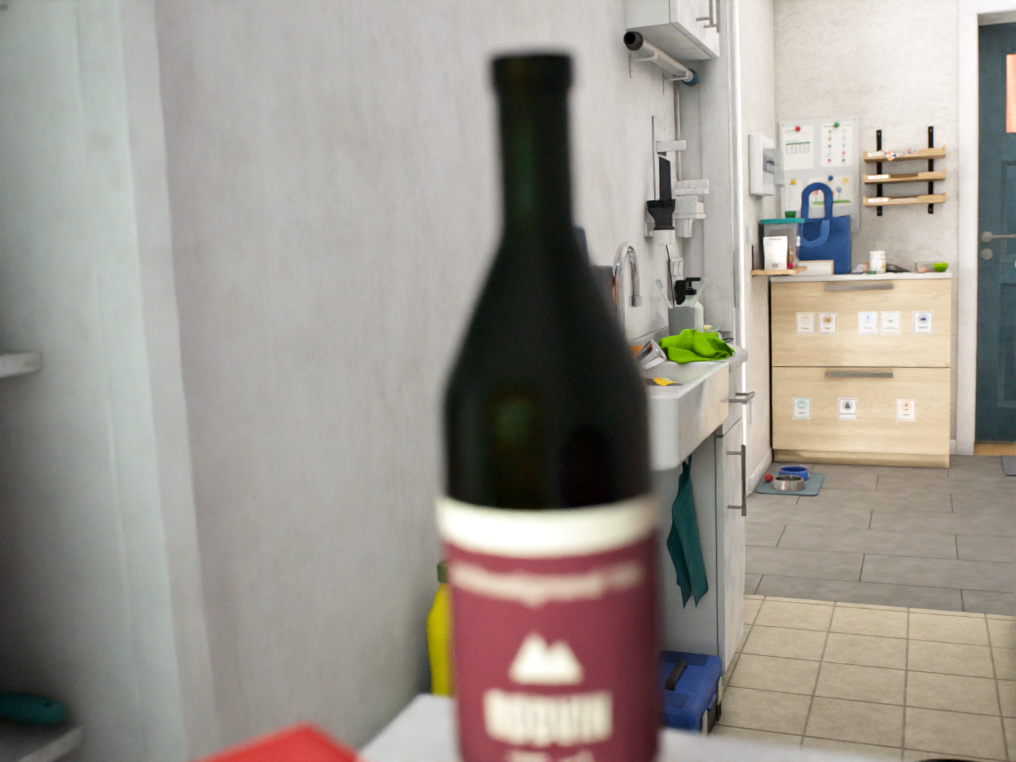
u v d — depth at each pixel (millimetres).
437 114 1454
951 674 2437
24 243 882
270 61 1079
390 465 1336
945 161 4674
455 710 345
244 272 1043
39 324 888
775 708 2310
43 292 881
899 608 2886
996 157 4800
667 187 2567
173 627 878
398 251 1351
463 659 332
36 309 887
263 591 1078
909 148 4727
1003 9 4480
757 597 3038
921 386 4514
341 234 1217
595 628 315
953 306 4749
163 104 927
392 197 1334
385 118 1314
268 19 1075
